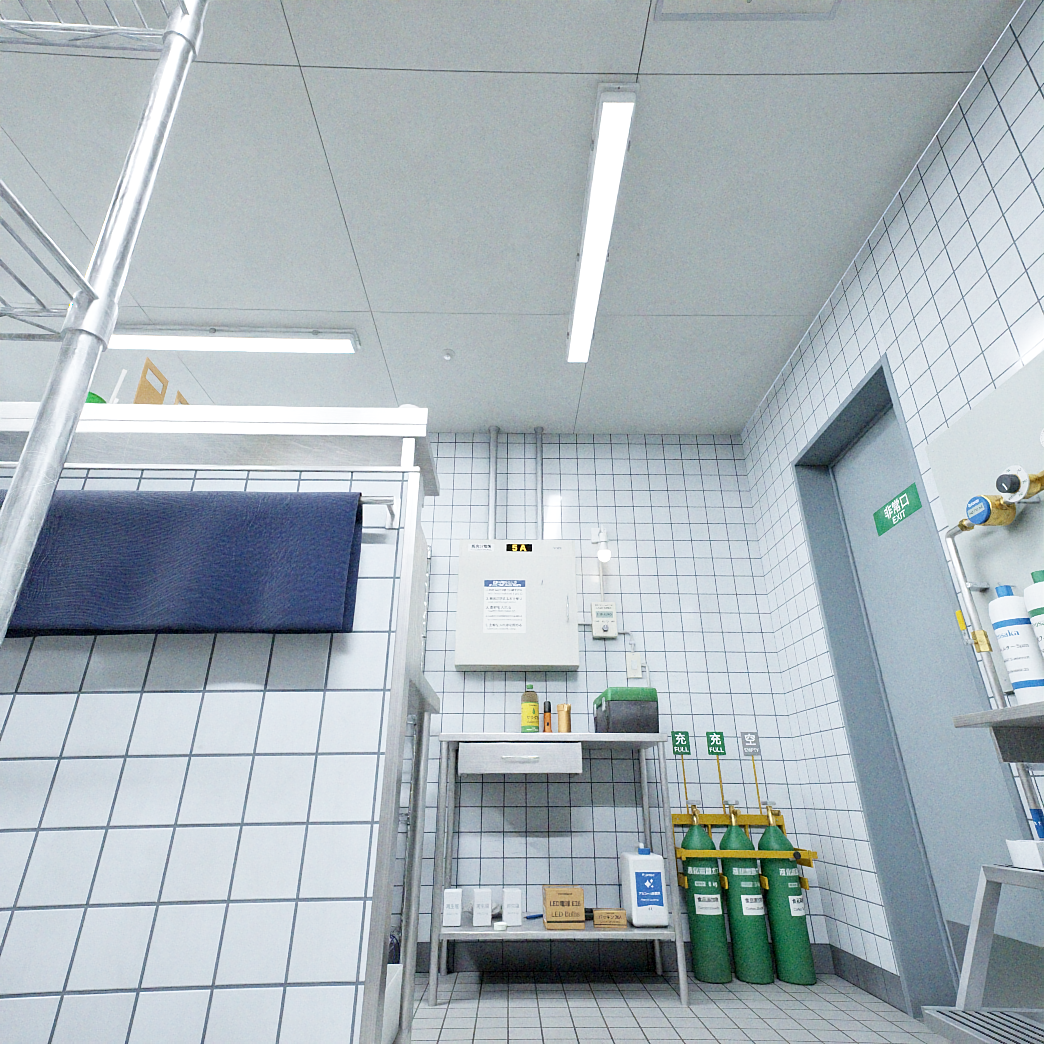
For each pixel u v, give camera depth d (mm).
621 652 3085
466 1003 2177
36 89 1881
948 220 1933
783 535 3031
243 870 943
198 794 983
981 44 1775
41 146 2038
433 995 2160
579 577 3238
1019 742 1439
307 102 1896
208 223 2288
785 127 1968
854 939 2438
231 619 1017
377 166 2078
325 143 2009
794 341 2870
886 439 2491
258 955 903
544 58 1784
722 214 2249
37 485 452
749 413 3401
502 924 2274
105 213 2257
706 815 2775
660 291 2582
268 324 2763
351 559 1106
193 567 1037
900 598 2398
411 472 1216
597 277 2445
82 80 1855
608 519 3373
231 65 1808
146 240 2360
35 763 999
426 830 2758
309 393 3229
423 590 1544
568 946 2599
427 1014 2072
